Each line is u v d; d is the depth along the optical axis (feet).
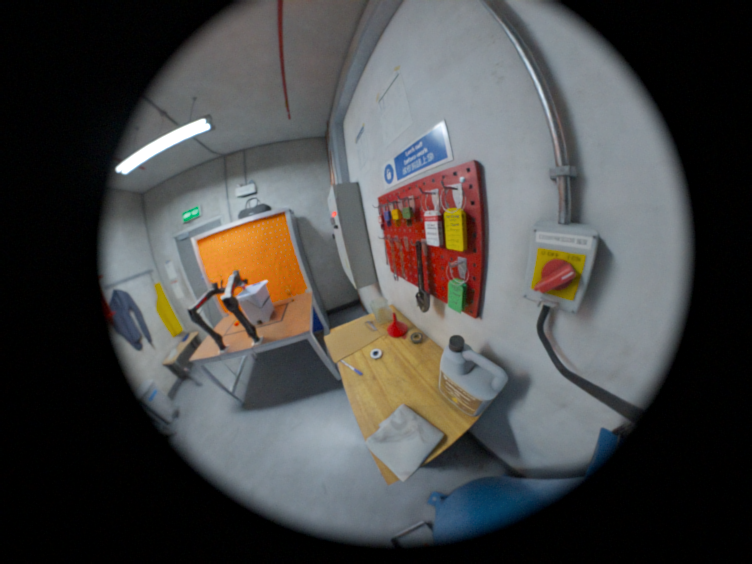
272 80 1.673
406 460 0.523
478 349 1.247
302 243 6.349
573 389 0.343
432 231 1.259
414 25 0.476
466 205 0.992
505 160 0.671
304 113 3.661
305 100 3.028
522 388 0.753
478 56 0.402
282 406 2.336
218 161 3.261
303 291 5.068
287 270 4.662
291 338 2.741
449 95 0.752
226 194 3.864
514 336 0.866
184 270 2.879
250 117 2.511
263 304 3.223
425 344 2.019
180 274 2.713
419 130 1.170
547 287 0.424
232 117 2.012
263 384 2.899
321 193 6.427
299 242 5.765
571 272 0.327
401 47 0.761
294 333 2.846
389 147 1.690
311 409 2.485
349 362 1.821
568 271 0.338
